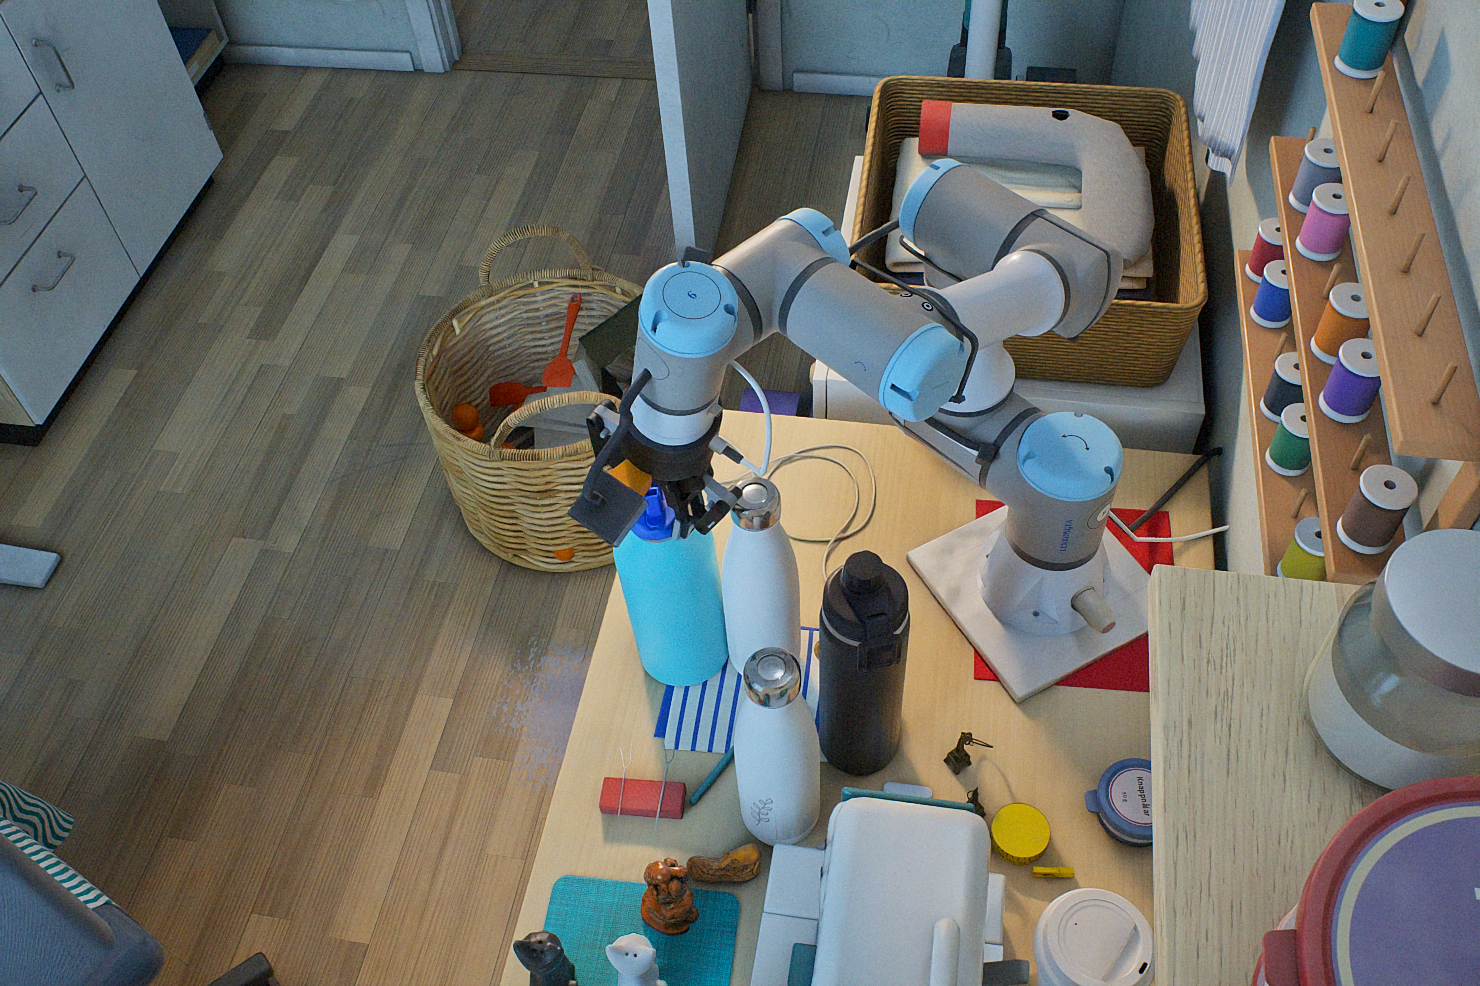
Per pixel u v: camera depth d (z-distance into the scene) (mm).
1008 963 862
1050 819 1135
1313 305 914
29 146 2315
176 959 1844
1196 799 526
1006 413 1159
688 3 2253
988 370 1126
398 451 2442
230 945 1854
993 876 1031
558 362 2180
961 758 1157
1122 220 1445
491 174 2966
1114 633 1238
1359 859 427
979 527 1326
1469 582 478
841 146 2965
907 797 864
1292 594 586
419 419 2491
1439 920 412
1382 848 429
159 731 2084
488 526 2187
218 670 2153
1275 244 1071
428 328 2651
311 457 2444
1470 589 476
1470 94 785
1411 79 896
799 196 2859
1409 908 415
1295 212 979
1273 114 1304
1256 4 1157
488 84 3198
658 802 1147
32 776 2042
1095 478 1097
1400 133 842
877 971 779
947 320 835
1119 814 1104
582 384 2366
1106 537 1310
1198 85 1371
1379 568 771
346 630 2191
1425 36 874
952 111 1552
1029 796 1150
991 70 1988
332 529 2331
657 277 823
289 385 2568
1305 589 587
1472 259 759
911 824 838
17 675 2165
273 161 3044
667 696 1232
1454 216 793
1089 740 1181
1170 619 581
